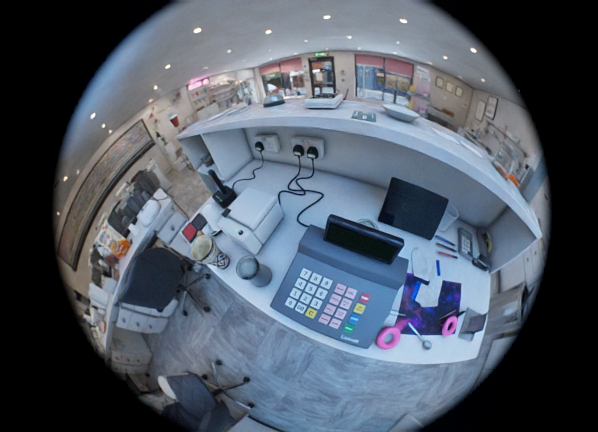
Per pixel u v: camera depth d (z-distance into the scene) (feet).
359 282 1.029
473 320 0.436
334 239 1.112
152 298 1.495
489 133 2.825
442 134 0.697
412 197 1.315
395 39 2.539
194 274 3.866
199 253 1.264
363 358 2.018
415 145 0.661
